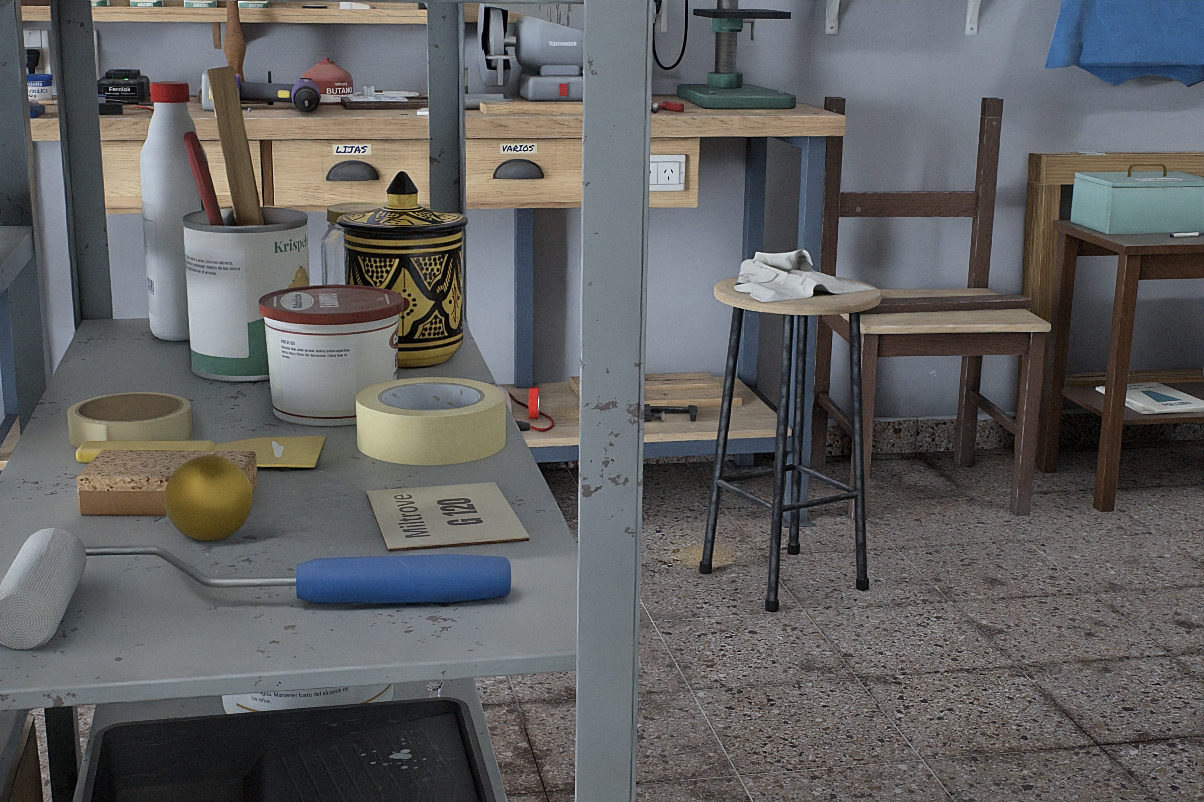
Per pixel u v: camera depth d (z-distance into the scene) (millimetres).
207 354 1433
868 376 3508
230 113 1506
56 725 1768
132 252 3608
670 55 3723
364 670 869
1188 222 3665
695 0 3700
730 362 3145
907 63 3837
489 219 3744
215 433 1280
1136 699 2748
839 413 3729
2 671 855
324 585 930
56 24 1567
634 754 910
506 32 3486
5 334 3535
